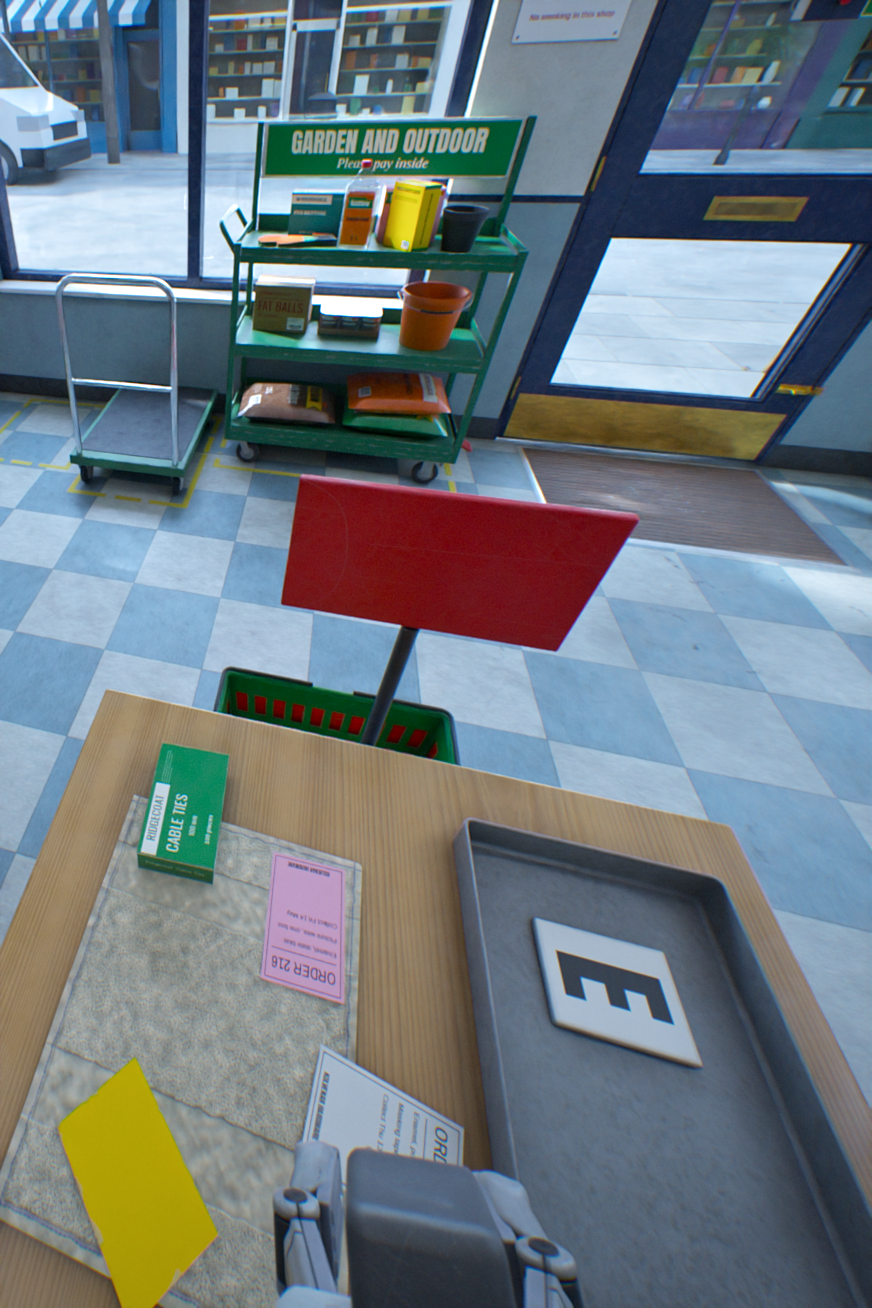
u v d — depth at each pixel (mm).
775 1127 391
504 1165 367
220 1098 410
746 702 1528
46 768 1441
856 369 2115
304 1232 137
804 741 1437
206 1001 453
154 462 2256
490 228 2114
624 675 1607
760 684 1570
